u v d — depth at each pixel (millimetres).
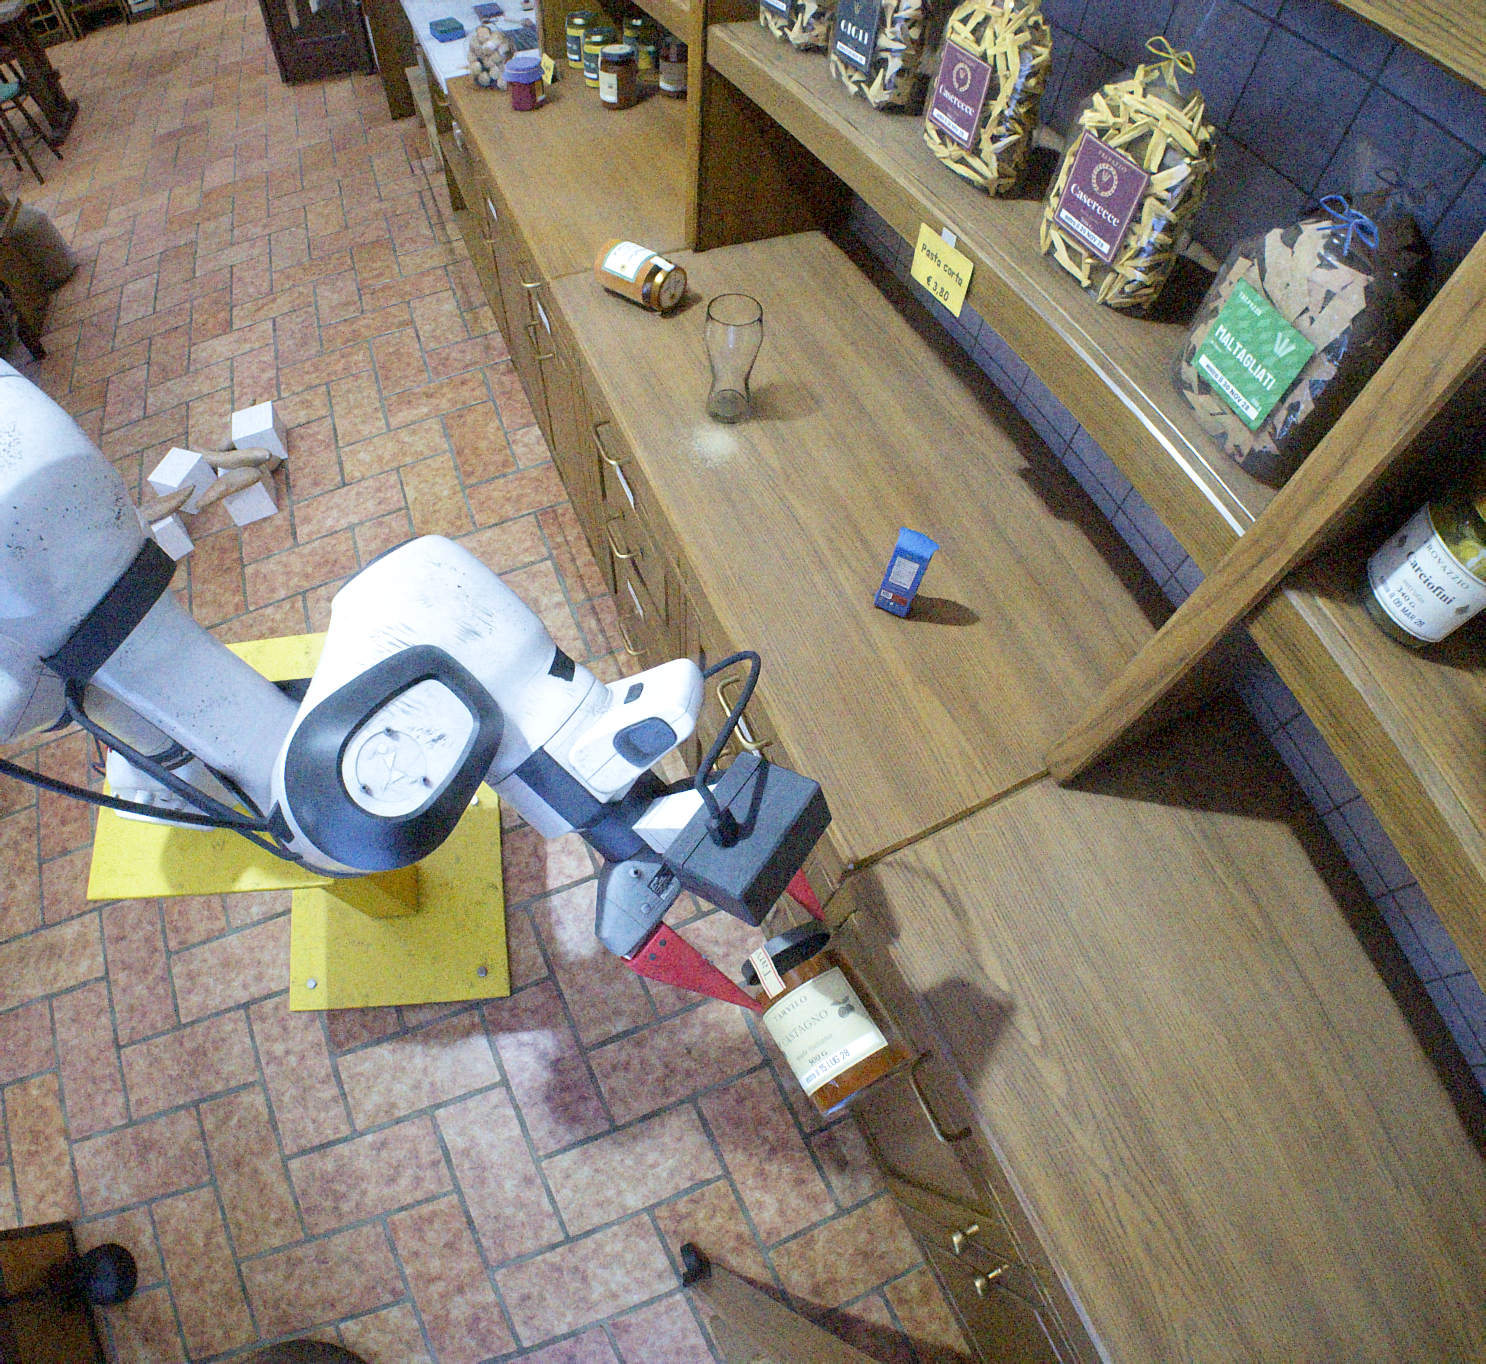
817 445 917
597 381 959
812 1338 681
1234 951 647
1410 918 634
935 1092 760
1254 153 544
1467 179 400
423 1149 1244
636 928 445
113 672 354
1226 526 457
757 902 340
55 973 1302
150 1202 1121
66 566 294
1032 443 951
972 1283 744
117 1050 1251
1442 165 411
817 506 870
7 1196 1069
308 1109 1253
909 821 697
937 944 643
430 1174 1223
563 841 1564
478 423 2122
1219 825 710
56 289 2437
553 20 1421
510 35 1611
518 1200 1218
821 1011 463
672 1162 1276
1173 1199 537
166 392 2147
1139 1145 560
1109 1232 525
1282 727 741
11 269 2131
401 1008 1370
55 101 3151
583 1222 1209
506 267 1660
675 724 409
